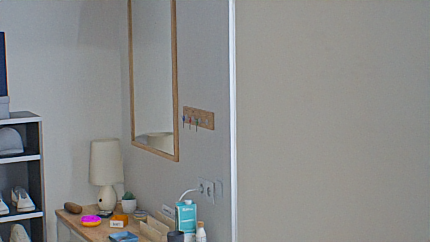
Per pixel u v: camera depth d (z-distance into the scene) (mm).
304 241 886
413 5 694
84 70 4083
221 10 3033
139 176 4037
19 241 3756
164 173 3723
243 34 982
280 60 906
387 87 734
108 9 4118
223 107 3075
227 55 3013
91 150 3924
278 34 906
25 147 3909
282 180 920
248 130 988
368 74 759
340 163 811
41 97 3977
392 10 720
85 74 4088
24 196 3766
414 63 698
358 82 774
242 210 1018
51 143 4029
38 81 3961
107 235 3524
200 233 3183
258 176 972
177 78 3504
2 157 3635
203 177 3326
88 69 4094
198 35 3274
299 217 892
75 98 4073
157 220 3554
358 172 784
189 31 3353
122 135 4233
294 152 892
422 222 703
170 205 3682
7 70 3873
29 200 3754
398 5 712
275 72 918
